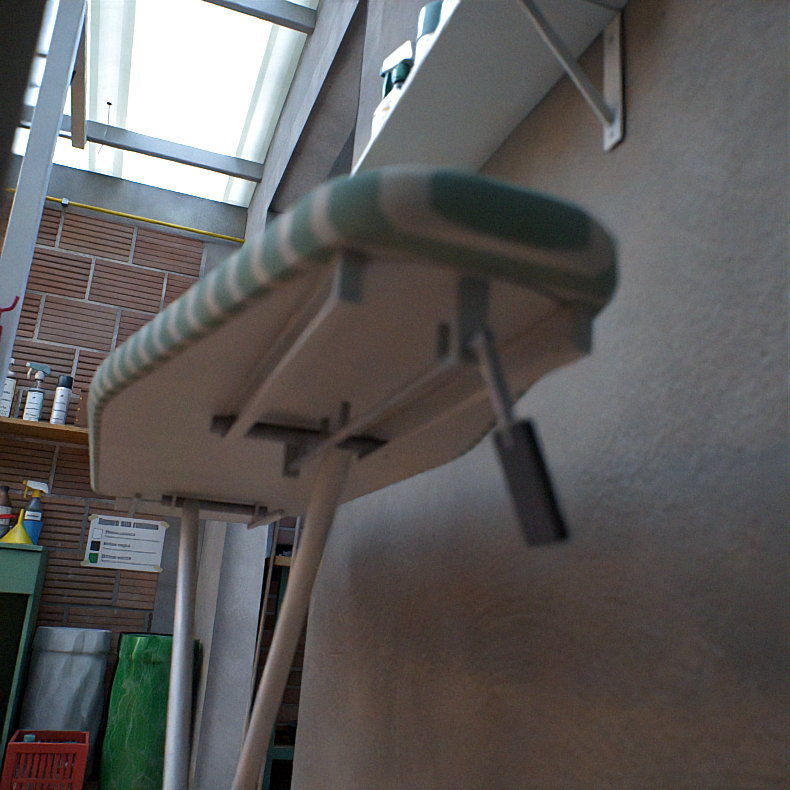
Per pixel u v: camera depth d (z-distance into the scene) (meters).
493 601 0.834
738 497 0.531
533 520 0.346
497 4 0.777
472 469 0.936
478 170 1.062
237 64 3.054
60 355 3.393
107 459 0.934
